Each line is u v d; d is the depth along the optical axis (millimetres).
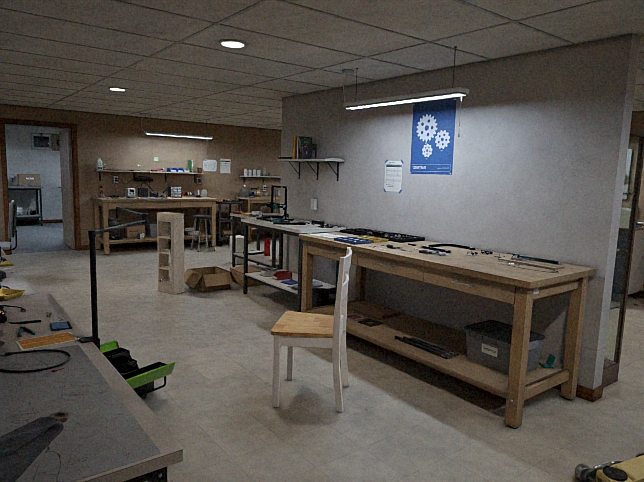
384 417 2941
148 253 8266
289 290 4988
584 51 3155
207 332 4368
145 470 1161
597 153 3127
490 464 2496
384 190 4639
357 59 3797
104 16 2925
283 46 3487
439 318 4207
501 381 3026
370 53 3610
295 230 4789
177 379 3379
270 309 5154
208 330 4422
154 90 5676
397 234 4437
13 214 5806
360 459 2502
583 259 3232
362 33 3103
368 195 4817
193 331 4383
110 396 1476
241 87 5253
